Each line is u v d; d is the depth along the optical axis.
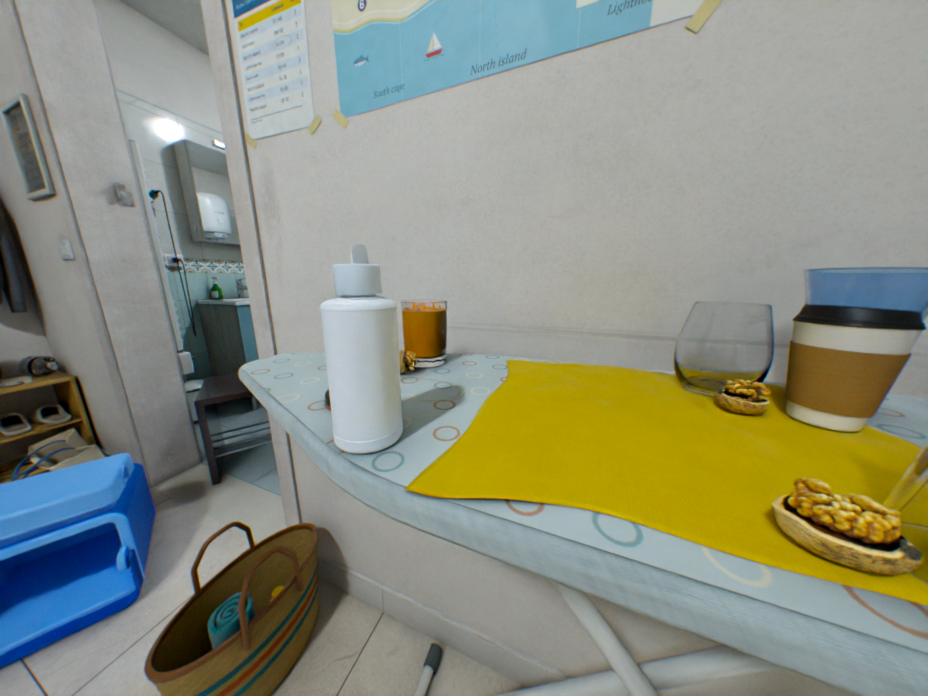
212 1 0.625
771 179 0.363
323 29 0.551
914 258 0.332
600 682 0.400
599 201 0.438
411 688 0.697
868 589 0.122
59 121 1.045
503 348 0.547
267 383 0.369
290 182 0.661
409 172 0.545
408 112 0.522
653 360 0.455
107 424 1.434
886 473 0.195
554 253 0.478
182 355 1.511
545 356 0.520
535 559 0.147
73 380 1.425
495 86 0.459
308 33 0.565
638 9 0.376
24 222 1.300
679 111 0.382
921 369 0.348
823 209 0.351
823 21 0.321
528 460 0.209
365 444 0.214
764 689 0.496
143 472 1.135
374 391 0.208
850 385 0.232
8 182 1.275
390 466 0.204
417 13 0.480
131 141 1.289
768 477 0.191
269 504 1.269
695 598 0.122
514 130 0.462
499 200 0.494
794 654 0.110
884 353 0.220
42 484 0.870
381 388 0.211
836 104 0.330
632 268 0.440
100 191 1.149
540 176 0.462
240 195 0.718
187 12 1.719
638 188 0.416
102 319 1.186
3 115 1.123
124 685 0.703
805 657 0.109
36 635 0.786
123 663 0.743
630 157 0.412
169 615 0.849
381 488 0.187
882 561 0.119
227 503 1.275
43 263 1.315
